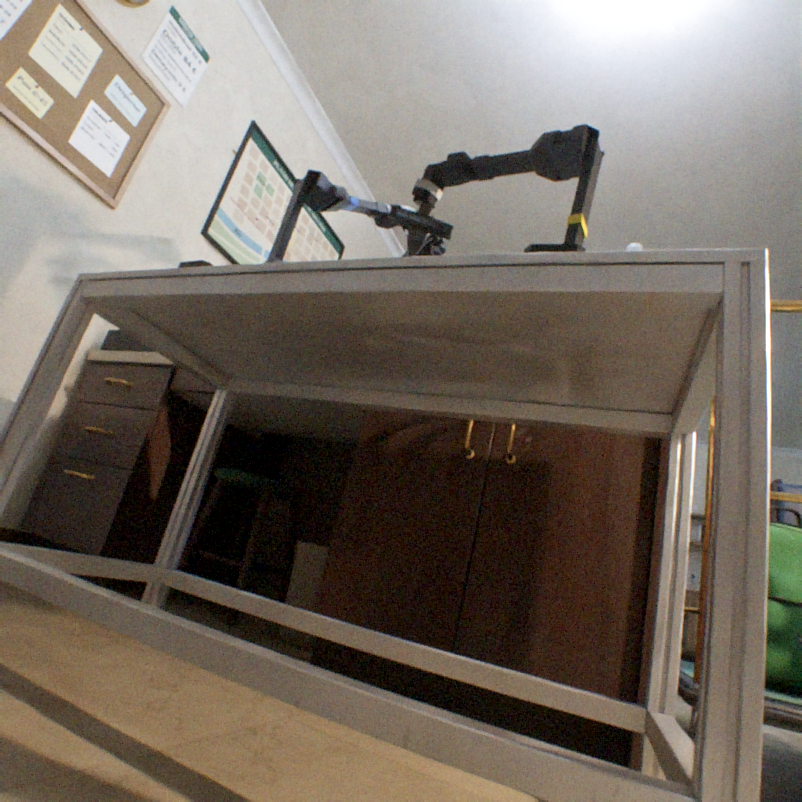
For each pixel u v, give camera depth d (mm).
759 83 2163
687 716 1643
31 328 1633
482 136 2800
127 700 660
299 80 2693
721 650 391
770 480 5848
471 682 844
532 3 2088
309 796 523
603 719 758
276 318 900
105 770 469
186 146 2125
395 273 661
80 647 837
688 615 5301
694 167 2653
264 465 2045
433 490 1110
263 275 751
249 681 521
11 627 839
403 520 1109
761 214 2828
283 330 943
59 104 1627
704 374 665
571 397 931
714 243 3130
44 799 397
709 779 362
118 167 1842
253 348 1067
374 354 953
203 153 2212
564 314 678
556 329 719
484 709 953
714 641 394
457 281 621
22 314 1603
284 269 736
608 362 774
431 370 963
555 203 3148
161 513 1598
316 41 2474
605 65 2262
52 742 494
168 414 1594
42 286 1652
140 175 1943
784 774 1087
